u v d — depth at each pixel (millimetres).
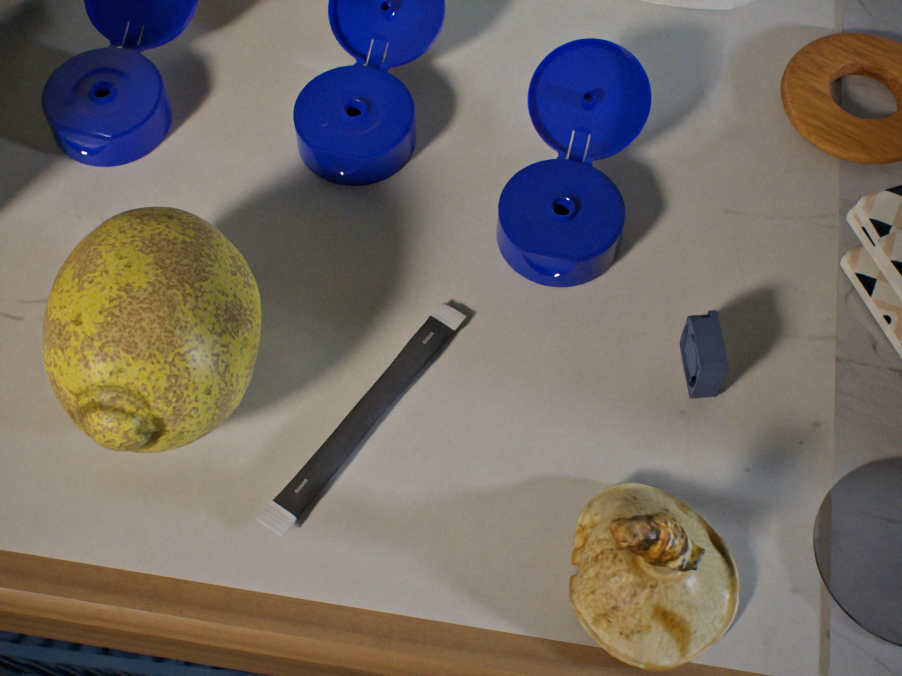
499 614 428
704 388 459
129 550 438
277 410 465
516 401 467
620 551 414
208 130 527
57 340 404
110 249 411
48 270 494
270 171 517
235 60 546
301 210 508
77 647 1323
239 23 556
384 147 501
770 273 495
